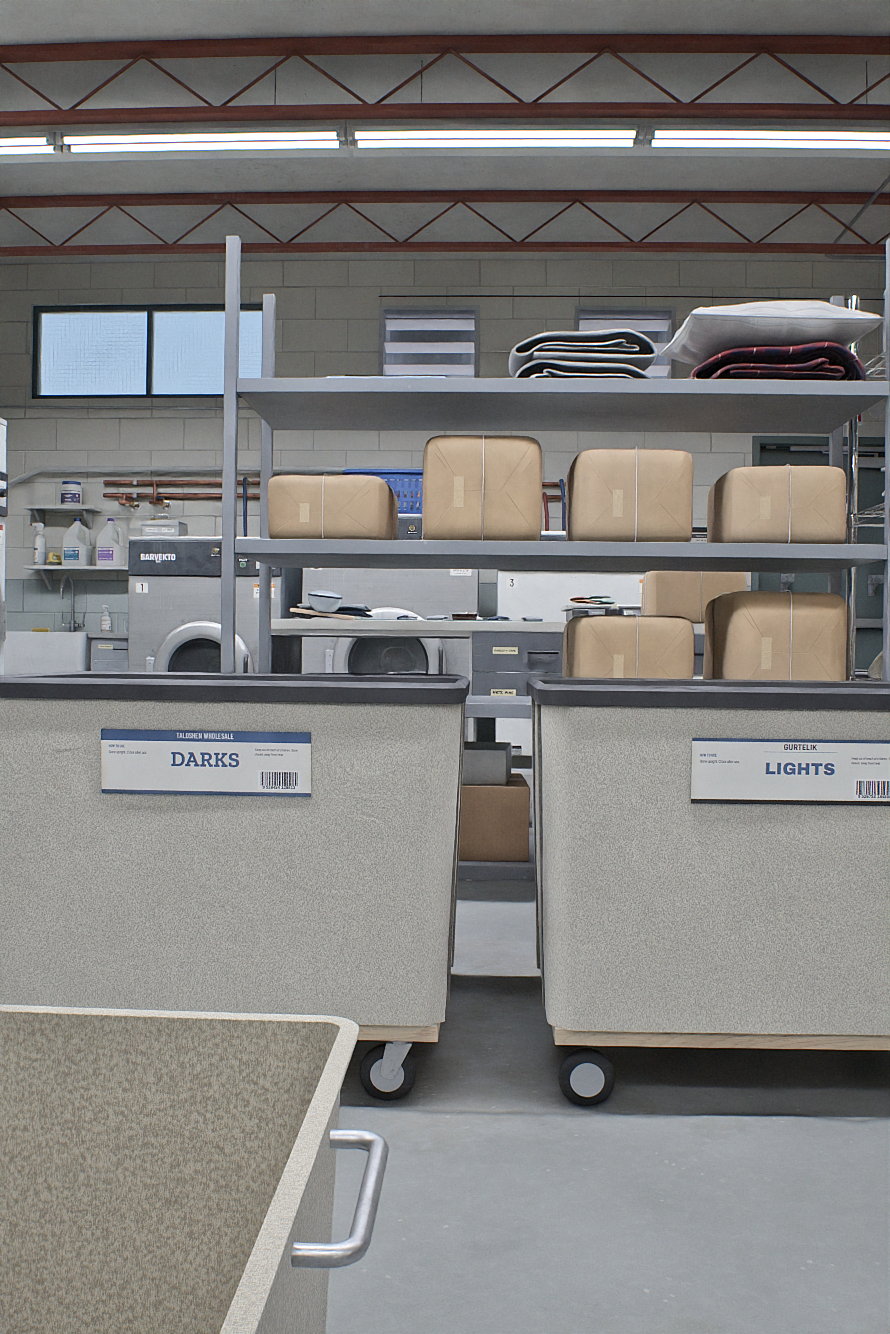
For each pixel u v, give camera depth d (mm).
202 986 1957
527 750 5696
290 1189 609
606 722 1904
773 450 7017
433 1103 1989
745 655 2549
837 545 2487
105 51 4439
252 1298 503
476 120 4515
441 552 2523
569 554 2511
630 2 4126
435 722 1921
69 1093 899
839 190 5794
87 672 2507
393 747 1921
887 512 2487
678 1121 1918
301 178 5759
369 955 1943
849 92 4761
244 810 1938
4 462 4420
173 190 5918
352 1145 704
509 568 2916
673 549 2502
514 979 2759
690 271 6912
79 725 1942
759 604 2550
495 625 3916
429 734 1919
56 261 7024
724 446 6919
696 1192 1660
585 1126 1896
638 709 1901
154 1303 891
